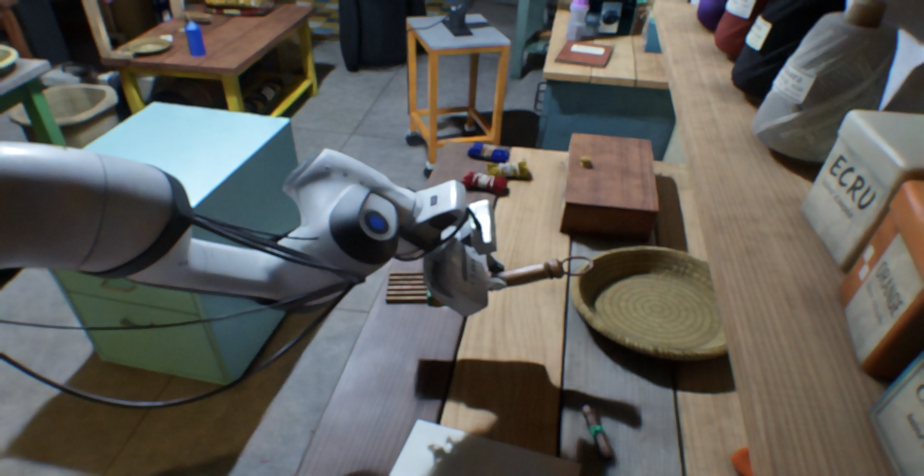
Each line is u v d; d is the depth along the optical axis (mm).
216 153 1547
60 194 439
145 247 492
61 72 2799
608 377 895
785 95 624
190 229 536
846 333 454
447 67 3811
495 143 2682
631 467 778
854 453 368
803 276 506
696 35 1004
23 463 1530
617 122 2063
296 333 1939
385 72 3706
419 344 933
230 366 1677
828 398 403
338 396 850
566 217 1154
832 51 577
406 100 3397
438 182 1319
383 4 3399
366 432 805
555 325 977
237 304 1642
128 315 1577
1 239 424
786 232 557
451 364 905
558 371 900
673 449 801
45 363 1799
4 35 4064
